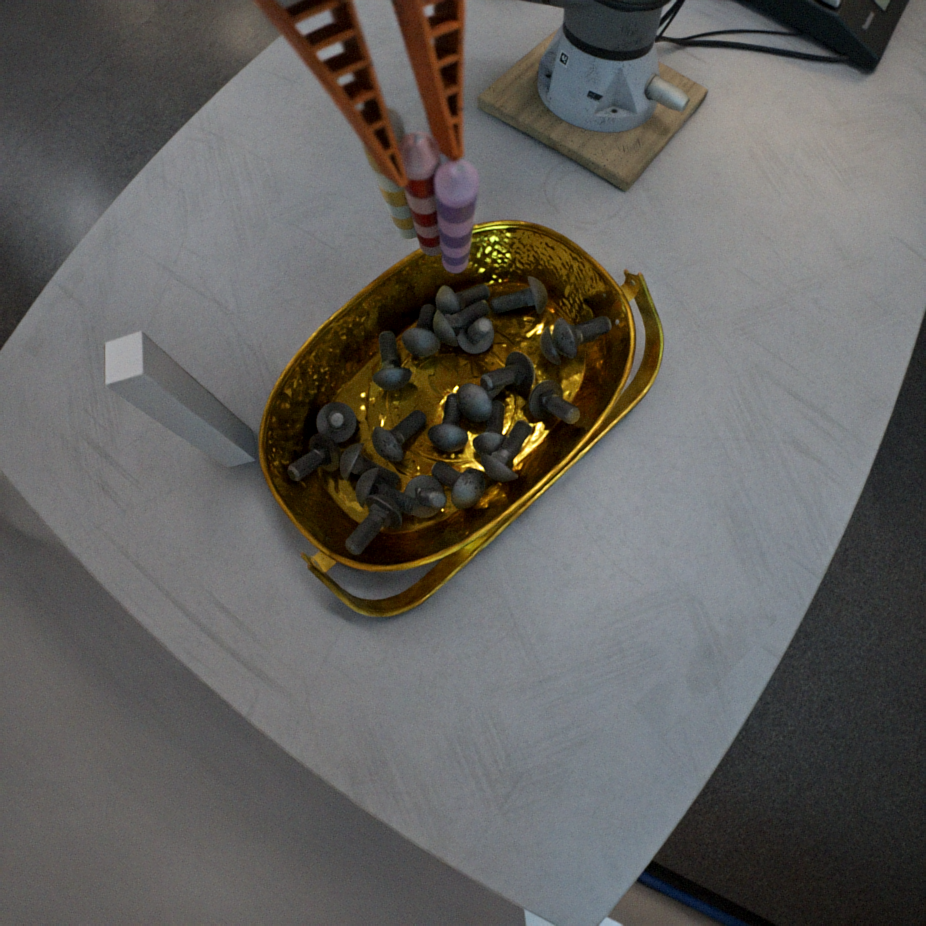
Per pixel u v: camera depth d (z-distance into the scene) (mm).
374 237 570
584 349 515
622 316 478
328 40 176
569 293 512
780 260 552
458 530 456
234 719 659
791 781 1176
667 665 469
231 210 587
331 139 604
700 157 584
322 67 182
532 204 573
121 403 540
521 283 530
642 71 516
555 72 543
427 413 504
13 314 1544
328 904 410
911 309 537
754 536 490
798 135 592
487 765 455
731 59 623
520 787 450
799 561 483
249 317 555
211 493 516
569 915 419
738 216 565
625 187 567
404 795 451
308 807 568
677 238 560
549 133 575
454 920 501
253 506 512
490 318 524
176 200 595
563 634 478
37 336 565
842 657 1239
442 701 469
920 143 591
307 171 594
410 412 505
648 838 434
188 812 410
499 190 579
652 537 494
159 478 521
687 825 1169
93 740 404
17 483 526
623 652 473
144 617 491
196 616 491
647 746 453
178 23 1825
